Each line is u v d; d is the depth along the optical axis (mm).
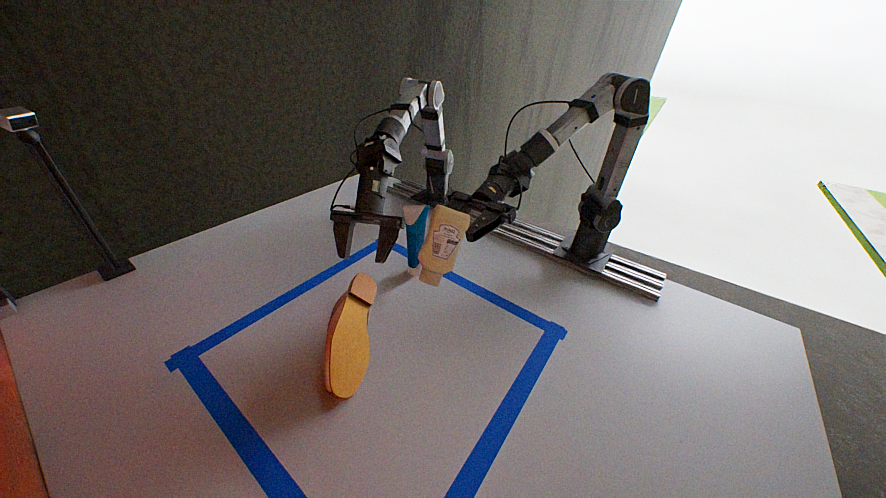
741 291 2051
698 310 755
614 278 810
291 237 931
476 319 702
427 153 1016
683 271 2199
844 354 1669
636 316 730
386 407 533
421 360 611
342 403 536
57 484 429
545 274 841
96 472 442
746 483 465
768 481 468
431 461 471
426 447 486
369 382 569
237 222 985
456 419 522
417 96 734
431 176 1061
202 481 438
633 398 566
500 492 443
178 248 864
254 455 467
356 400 541
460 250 914
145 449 467
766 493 456
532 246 916
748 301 1975
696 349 661
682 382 596
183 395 535
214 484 436
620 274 842
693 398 571
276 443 481
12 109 573
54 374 556
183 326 652
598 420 531
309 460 465
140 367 573
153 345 612
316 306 713
